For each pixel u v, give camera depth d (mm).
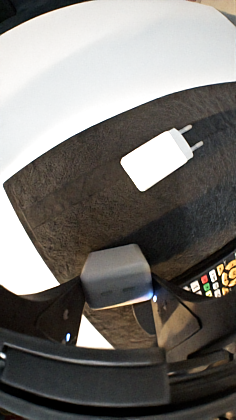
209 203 160
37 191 153
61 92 142
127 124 147
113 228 161
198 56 136
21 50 125
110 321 177
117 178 154
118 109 148
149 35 129
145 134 149
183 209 160
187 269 170
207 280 149
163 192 157
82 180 153
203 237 165
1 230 161
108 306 117
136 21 123
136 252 138
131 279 114
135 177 138
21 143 149
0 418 593
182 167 154
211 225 164
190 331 55
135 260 123
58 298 74
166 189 157
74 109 146
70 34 125
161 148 128
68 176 152
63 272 166
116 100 146
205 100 143
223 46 129
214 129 149
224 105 144
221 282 152
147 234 163
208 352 53
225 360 131
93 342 187
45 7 620
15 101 140
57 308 71
